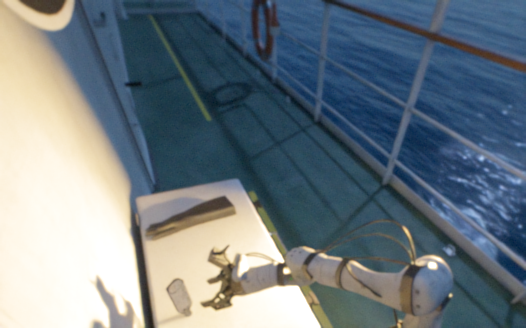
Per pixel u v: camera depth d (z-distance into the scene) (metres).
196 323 0.893
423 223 2.211
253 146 2.894
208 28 6.216
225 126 3.163
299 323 0.907
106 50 1.877
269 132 3.110
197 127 3.120
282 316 0.921
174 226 1.123
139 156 2.103
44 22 0.477
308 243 2.018
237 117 3.327
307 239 2.044
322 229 2.120
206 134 3.023
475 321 1.655
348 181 2.549
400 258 1.958
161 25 6.226
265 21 3.461
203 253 1.086
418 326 0.591
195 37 5.664
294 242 2.019
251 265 1.056
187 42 5.396
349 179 2.571
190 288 0.978
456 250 2.031
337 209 2.282
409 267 0.511
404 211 2.299
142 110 3.349
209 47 5.230
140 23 6.271
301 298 0.971
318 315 1.638
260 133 3.087
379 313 1.665
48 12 0.487
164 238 1.130
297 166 2.679
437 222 2.180
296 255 0.713
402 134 2.204
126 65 4.384
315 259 0.688
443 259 1.968
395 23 1.917
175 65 4.478
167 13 7.090
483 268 1.928
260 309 0.935
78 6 1.472
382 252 1.989
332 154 2.852
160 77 4.098
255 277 0.761
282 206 2.279
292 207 2.276
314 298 1.002
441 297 0.493
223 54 4.974
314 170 2.645
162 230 1.093
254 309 0.934
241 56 4.938
